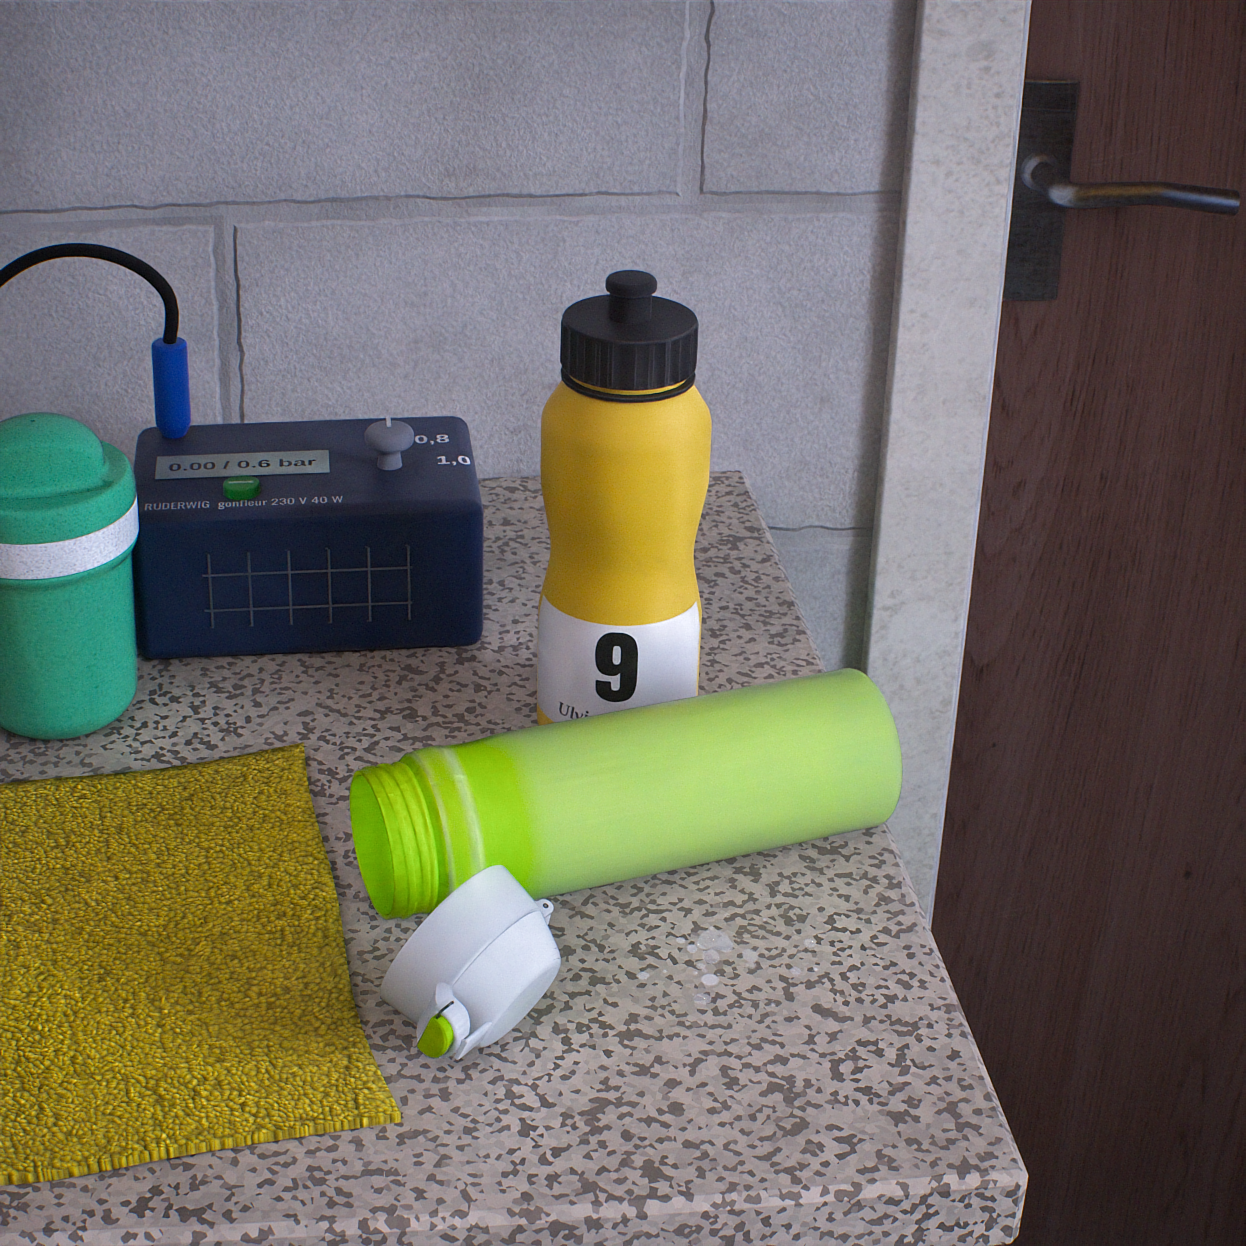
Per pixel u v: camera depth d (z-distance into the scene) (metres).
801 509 1.416
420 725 1.111
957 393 1.378
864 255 1.338
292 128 1.249
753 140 1.293
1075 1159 1.945
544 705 1.091
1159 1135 1.947
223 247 1.277
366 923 0.976
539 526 1.292
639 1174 0.853
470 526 1.137
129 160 1.242
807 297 1.346
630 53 1.257
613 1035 0.921
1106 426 1.599
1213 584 1.677
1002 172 1.311
